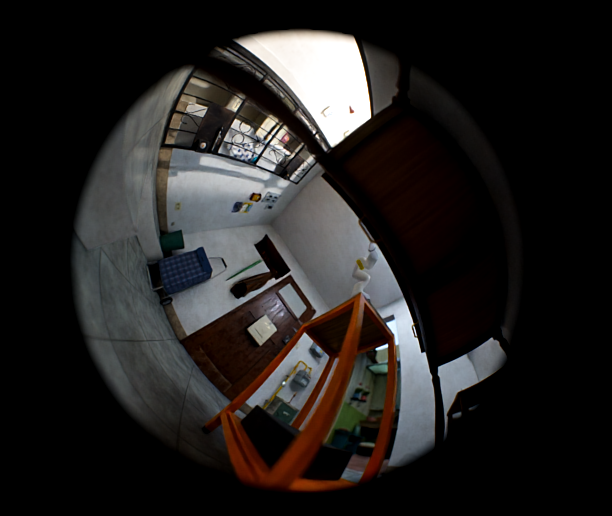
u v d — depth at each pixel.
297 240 2.524
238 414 0.436
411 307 0.359
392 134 0.162
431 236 0.203
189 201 0.889
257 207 1.870
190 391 0.231
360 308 0.380
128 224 0.098
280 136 0.843
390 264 0.383
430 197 0.175
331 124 0.940
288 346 0.533
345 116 0.832
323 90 0.431
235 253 1.699
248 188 1.365
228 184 1.097
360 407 1.305
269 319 1.458
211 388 0.522
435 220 0.185
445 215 0.161
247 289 1.369
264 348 1.246
